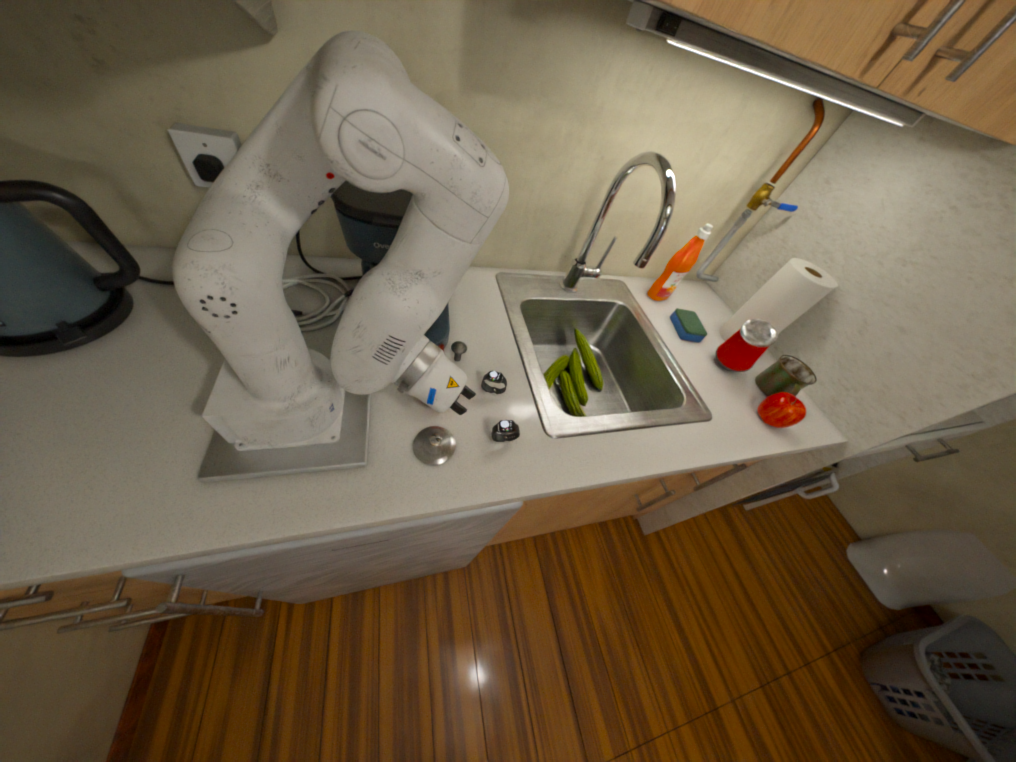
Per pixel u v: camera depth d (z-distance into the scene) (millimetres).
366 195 414
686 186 793
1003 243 551
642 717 1060
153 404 462
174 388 482
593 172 716
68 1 400
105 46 434
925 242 634
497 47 520
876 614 1455
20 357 460
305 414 419
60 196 407
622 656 1149
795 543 1583
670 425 660
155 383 481
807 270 758
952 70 377
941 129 609
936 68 404
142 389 471
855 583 1525
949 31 373
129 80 463
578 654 1124
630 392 887
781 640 1299
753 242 945
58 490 380
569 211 779
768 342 698
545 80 567
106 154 521
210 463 421
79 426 425
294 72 493
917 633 1307
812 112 713
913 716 1202
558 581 1249
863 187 716
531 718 1000
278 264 326
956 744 1053
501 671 1052
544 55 540
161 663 900
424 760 901
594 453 579
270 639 977
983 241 570
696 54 584
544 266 897
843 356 761
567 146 662
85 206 427
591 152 681
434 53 510
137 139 515
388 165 231
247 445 436
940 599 1416
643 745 1019
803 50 358
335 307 651
